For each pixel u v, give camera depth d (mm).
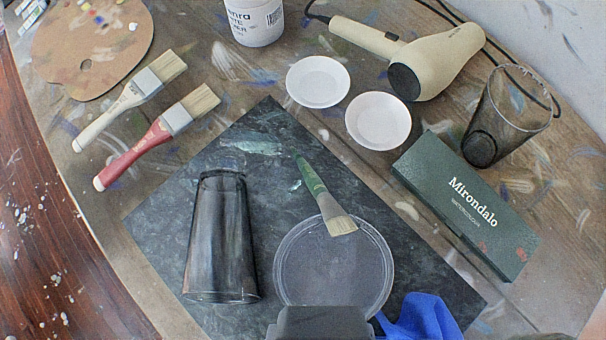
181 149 521
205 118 540
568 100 559
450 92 545
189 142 526
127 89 513
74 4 663
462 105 539
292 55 576
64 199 1451
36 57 611
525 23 536
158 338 1233
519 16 537
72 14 650
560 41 496
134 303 1284
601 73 457
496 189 484
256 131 527
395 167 476
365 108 530
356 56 573
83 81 574
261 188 496
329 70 553
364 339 111
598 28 411
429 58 469
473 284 437
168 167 512
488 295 430
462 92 545
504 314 418
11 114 1652
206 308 438
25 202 1449
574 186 480
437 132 520
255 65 573
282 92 552
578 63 490
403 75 490
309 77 554
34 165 1522
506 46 610
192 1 637
